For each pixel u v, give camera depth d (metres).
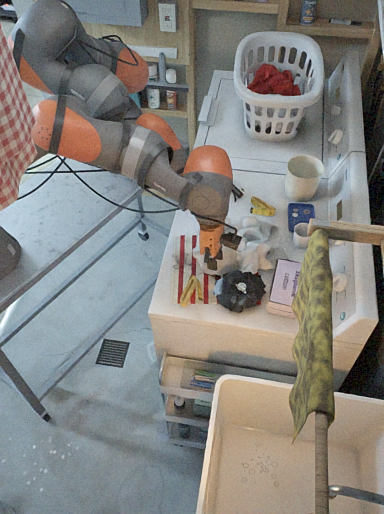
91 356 2.299
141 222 2.615
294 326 1.347
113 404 2.150
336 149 1.749
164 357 1.503
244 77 1.921
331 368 0.584
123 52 1.527
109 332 2.379
